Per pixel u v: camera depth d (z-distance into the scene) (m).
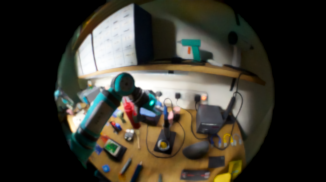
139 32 0.240
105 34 0.229
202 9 0.200
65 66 0.596
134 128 0.399
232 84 0.358
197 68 0.220
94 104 0.133
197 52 0.264
